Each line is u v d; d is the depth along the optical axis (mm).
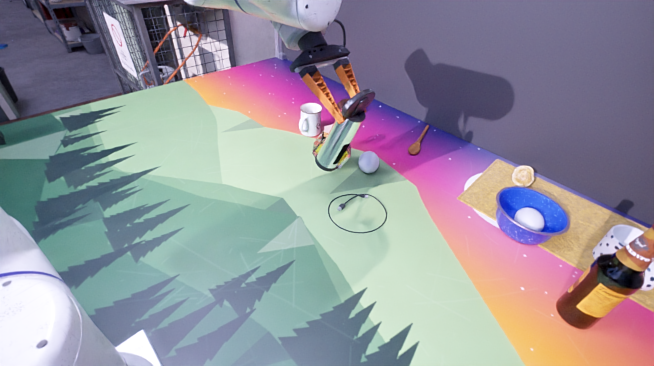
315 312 609
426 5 1040
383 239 759
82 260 673
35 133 1037
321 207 834
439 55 1077
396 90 1266
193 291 630
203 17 1867
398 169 981
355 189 897
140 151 988
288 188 886
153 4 1346
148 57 1436
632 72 749
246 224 775
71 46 3786
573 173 926
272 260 697
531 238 732
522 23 868
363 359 547
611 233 701
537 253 749
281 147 1044
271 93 1363
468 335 589
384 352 558
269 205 830
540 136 950
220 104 1260
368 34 1255
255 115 1204
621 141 816
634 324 622
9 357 267
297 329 582
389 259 714
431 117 1199
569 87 849
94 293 617
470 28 970
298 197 859
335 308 617
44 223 746
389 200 868
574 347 581
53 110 2719
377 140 1108
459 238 773
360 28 1271
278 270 678
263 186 888
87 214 774
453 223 812
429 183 935
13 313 295
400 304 630
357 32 1290
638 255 491
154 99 1266
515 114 977
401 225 798
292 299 627
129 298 612
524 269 711
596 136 850
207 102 1268
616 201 877
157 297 617
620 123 803
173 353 540
